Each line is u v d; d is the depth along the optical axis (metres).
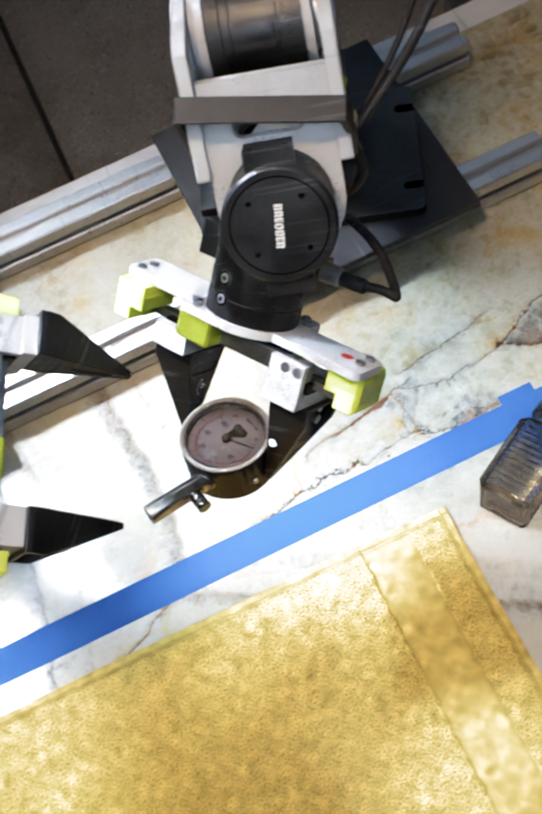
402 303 1.011
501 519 0.914
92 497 0.968
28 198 2.104
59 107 2.190
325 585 0.904
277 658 0.884
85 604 0.927
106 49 2.240
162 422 0.990
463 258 1.023
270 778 0.846
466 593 0.887
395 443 0.954
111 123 2.157
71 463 0.984
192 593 0.920
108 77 2.207
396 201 1.002
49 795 0.861
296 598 0.902
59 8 2.304
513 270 1.011
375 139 1.034
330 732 0.854
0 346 0.703
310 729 0.857
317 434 0.966
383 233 1.000
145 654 0.898
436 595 0.889
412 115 1.040
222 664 0.887
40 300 1.061
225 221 0.606
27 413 0.997
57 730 0.881
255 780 0.846
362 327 1.006
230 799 0.843
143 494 0.963
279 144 0.600
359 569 0.906
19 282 1.073
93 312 1.048
